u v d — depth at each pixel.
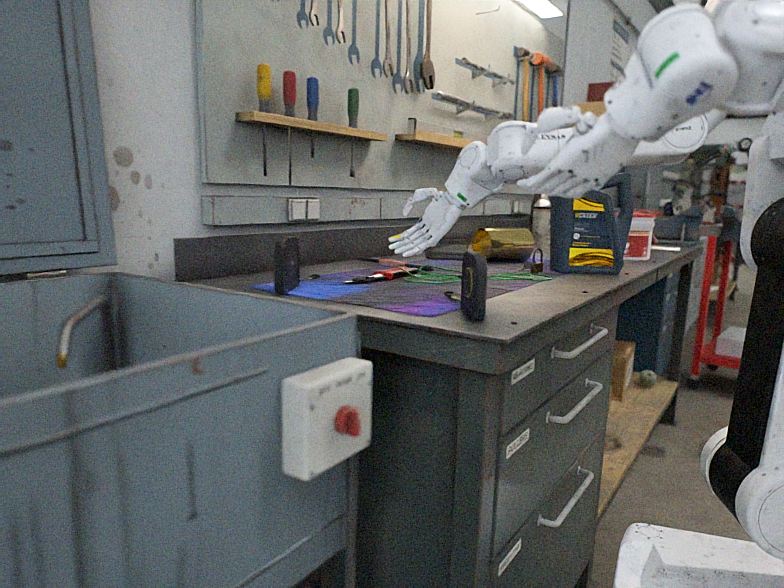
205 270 1.233
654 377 2.723
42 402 0.426
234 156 1.286
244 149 1.307
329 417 0.650
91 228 0.998
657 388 2.734
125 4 1.066
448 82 2.017
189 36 1.184
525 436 1.019
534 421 1.052
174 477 0.533
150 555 0.521
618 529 1.957
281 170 1.410
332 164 1.563
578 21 3.120
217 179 1.256
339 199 1.582
